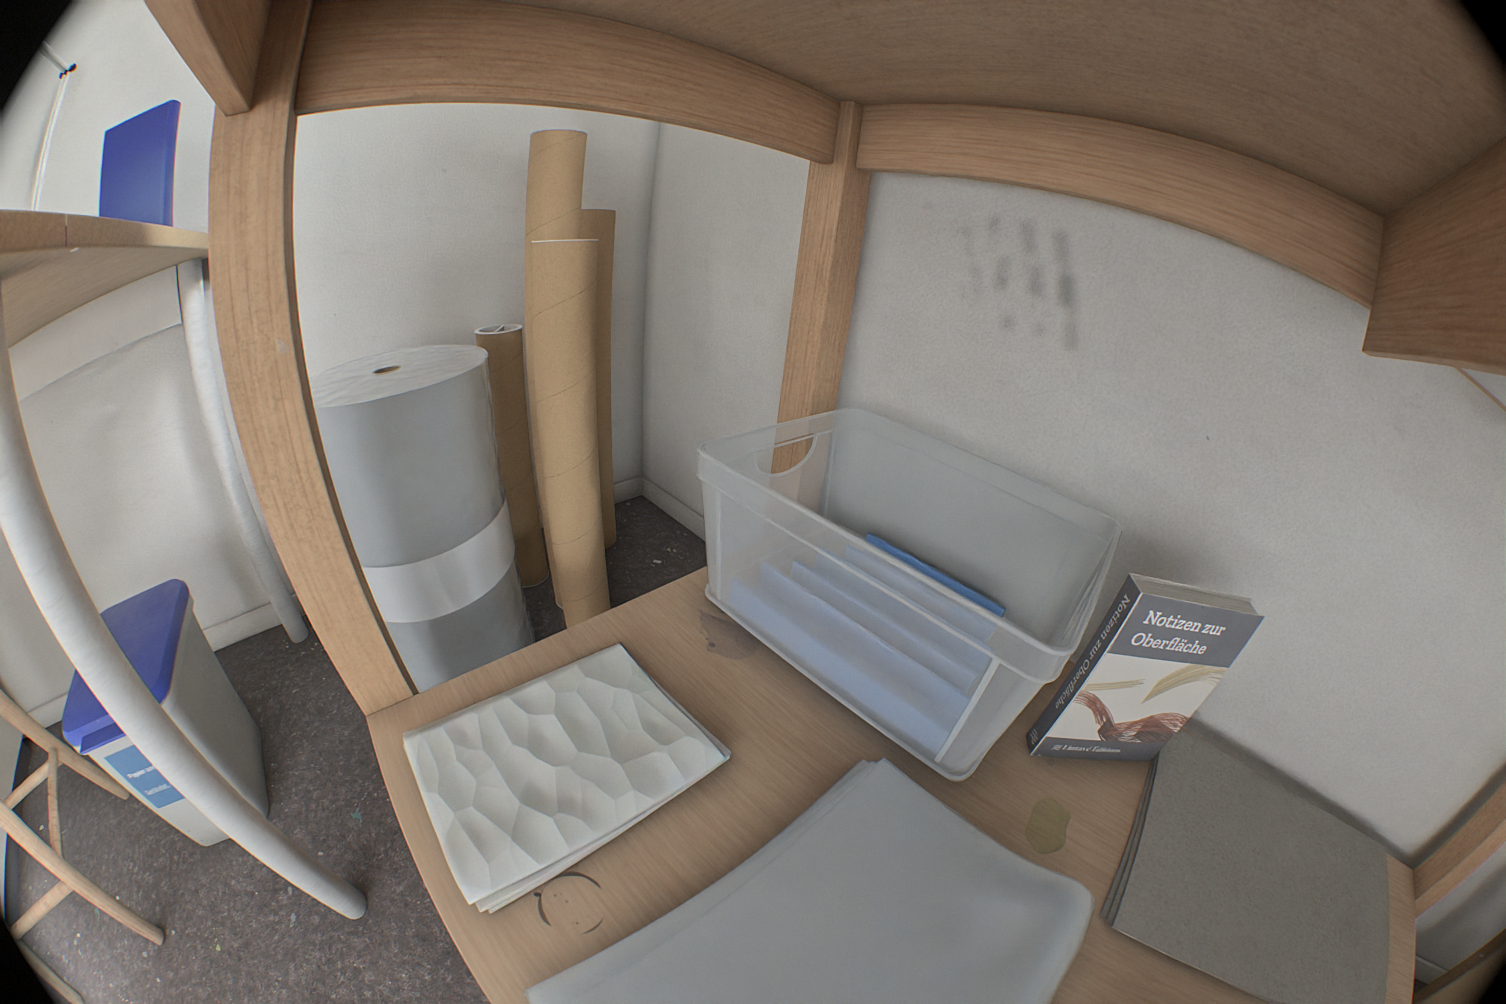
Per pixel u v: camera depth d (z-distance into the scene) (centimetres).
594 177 80.2
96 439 26.3
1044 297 48.4
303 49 11.9
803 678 50.2
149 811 23.2
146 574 39.8
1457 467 14.2
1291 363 29.5
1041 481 56.0
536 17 22.2
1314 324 26.0
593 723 40.4
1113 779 38.7
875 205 59.3
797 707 46.8
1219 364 36.0
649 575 99.9
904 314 62.6
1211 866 26.6
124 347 27.1
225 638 56.1
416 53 18.3
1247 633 30.3
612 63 28.8
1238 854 26.6
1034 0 16.1
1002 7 18.2
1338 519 28.5
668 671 49.0
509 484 79.6
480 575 57.9
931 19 22.7
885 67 34.0
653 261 97.4
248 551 53.2
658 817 34.8
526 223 54.5
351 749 51.7
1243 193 23.4
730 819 35.5
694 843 33.2
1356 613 27.3
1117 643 33.7
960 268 54.6
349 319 60.2
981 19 20.7
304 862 26.4
